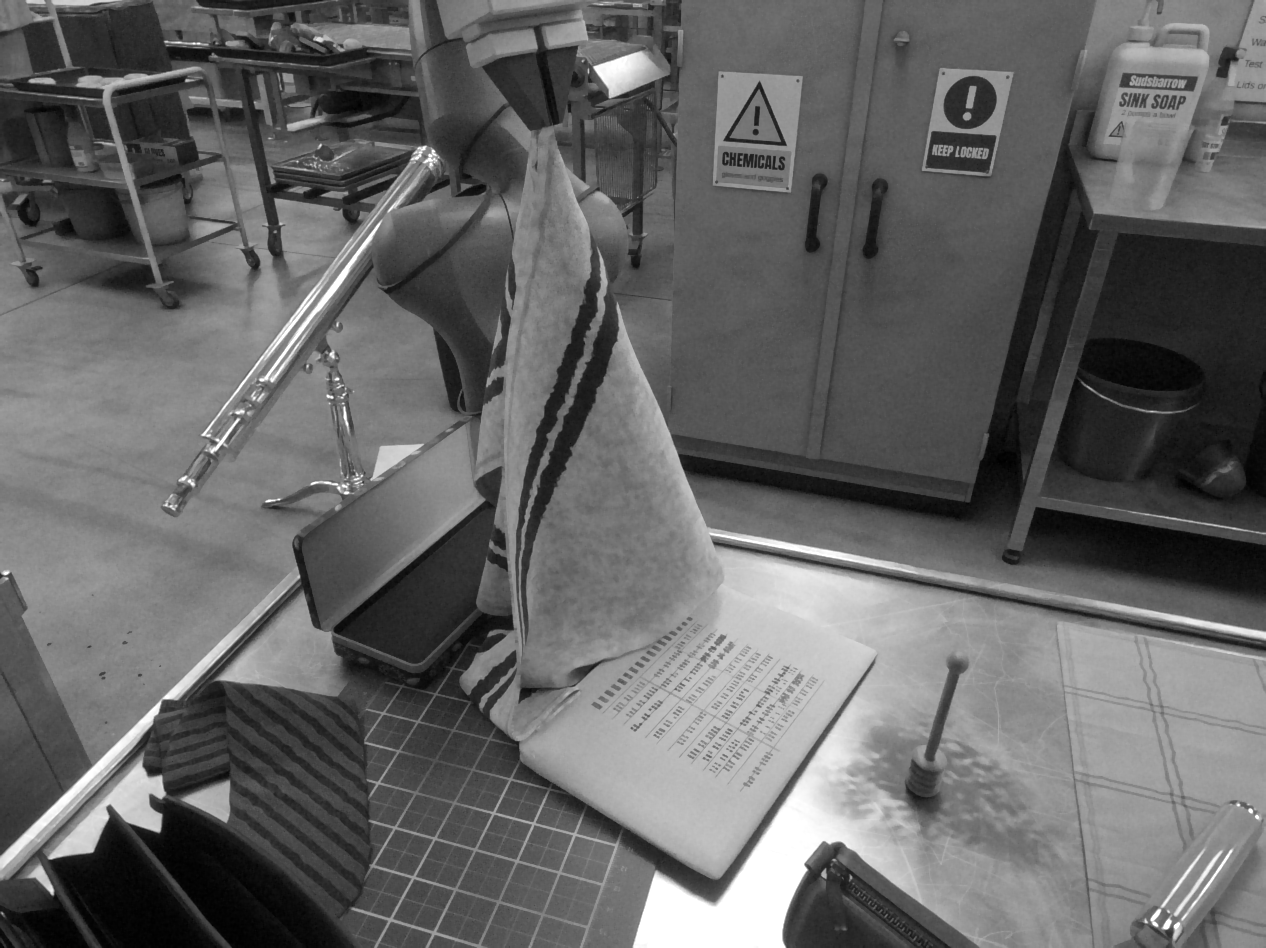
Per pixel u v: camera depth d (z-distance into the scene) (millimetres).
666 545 608
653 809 520
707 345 2269
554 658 615
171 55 6763
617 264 913
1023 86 1775
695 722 578
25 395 2883
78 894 348
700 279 2184
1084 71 2139
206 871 375
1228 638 666
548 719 564
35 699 1155
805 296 2127
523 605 600
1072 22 1698
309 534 613
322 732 571
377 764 562
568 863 506
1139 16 2053
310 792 541
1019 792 553
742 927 479
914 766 543
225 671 632
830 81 1873
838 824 533
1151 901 471
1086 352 2216
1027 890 499
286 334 1926
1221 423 2461
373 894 489
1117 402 2010
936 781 542
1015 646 662
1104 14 2071
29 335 3271
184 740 567
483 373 928
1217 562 2218
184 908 337
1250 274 2255
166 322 3384
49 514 2335
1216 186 1902
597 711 582
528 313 515
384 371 3057
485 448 597
